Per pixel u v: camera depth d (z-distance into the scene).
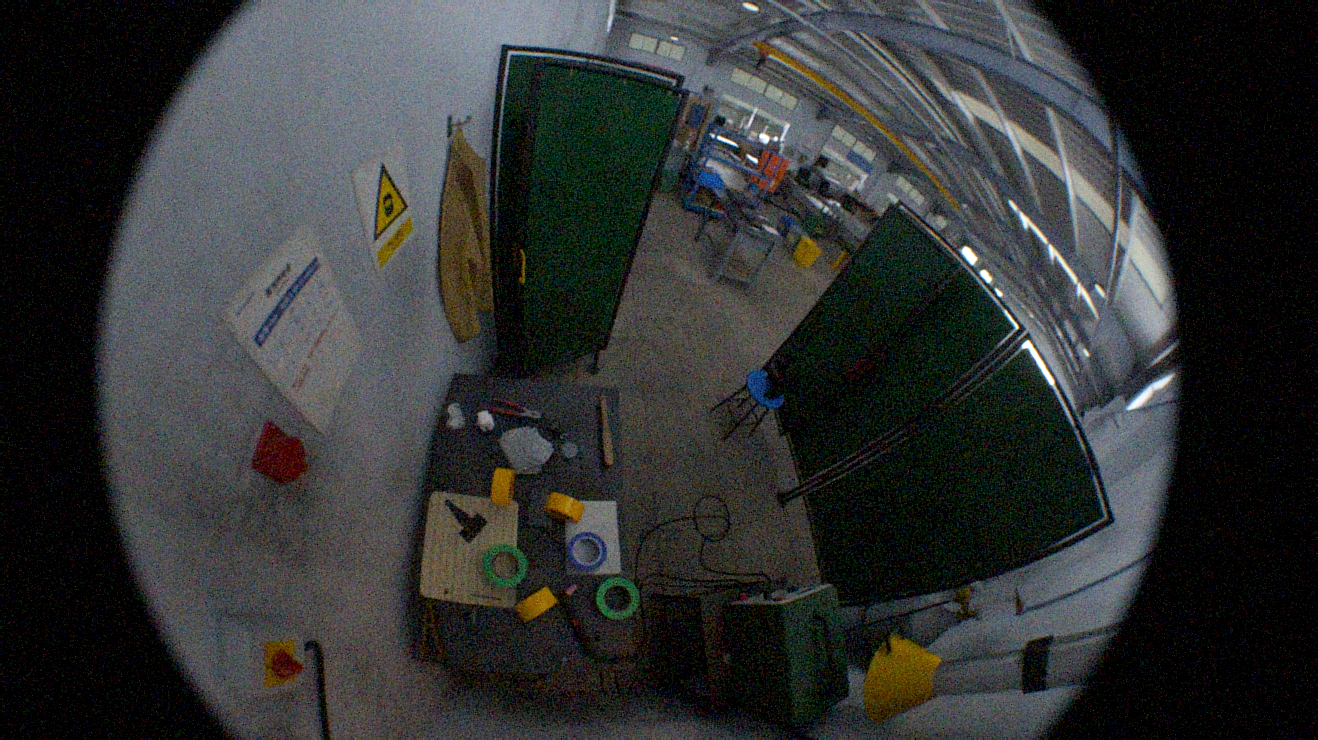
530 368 1.769
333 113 0.224
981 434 0.780
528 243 1.112
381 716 0.293
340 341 0.426
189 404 0.101
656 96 0.844
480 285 1.140
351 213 0.378
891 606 0.771
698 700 0.797
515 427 1.028
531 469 0.934
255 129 0.103
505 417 1.038
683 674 1.093
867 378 1.462
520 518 0.857
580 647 0.671
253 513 0.189
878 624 0.750
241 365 0.189
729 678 0.791
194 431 0.107
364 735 0.202
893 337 1.221
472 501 0.835
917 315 1.084
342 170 0.309
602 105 0.792
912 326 1.181
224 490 0.143
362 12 0.136
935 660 0.324
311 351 0.342
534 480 0.941
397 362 0.690
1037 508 0.454
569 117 0.777
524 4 0.653
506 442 0.964
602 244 1.343
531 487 0.925
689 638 1.219
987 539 0.636
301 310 0.303
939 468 0.962
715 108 3.639
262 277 0.206
